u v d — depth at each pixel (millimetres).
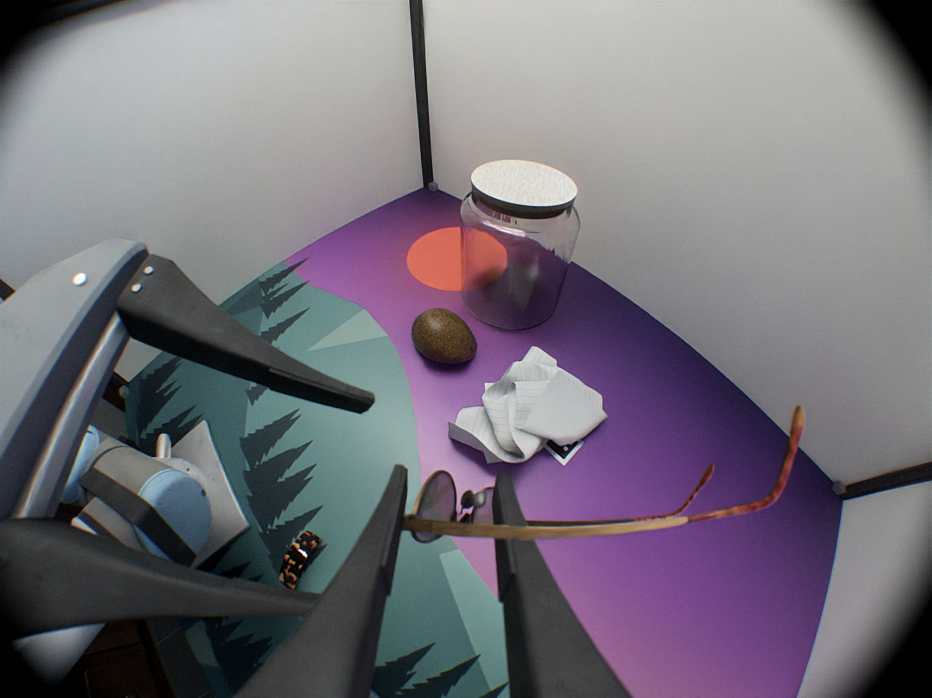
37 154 153
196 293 100
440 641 253
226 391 439
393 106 555
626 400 424
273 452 385
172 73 232
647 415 408
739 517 298
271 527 324
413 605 279
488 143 556
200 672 580
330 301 545
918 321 134
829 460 287
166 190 340
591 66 310
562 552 312
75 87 149
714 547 282
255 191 477
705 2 151
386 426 412
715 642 203
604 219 480
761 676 158
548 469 374
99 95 176
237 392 439
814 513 267
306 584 285
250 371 111
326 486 362
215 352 100
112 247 77
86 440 167
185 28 201
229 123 354
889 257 143
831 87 118
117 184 265
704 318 424
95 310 68
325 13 316
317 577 292
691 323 451
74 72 139
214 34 234
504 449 386
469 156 617
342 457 386
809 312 258
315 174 549
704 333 438
